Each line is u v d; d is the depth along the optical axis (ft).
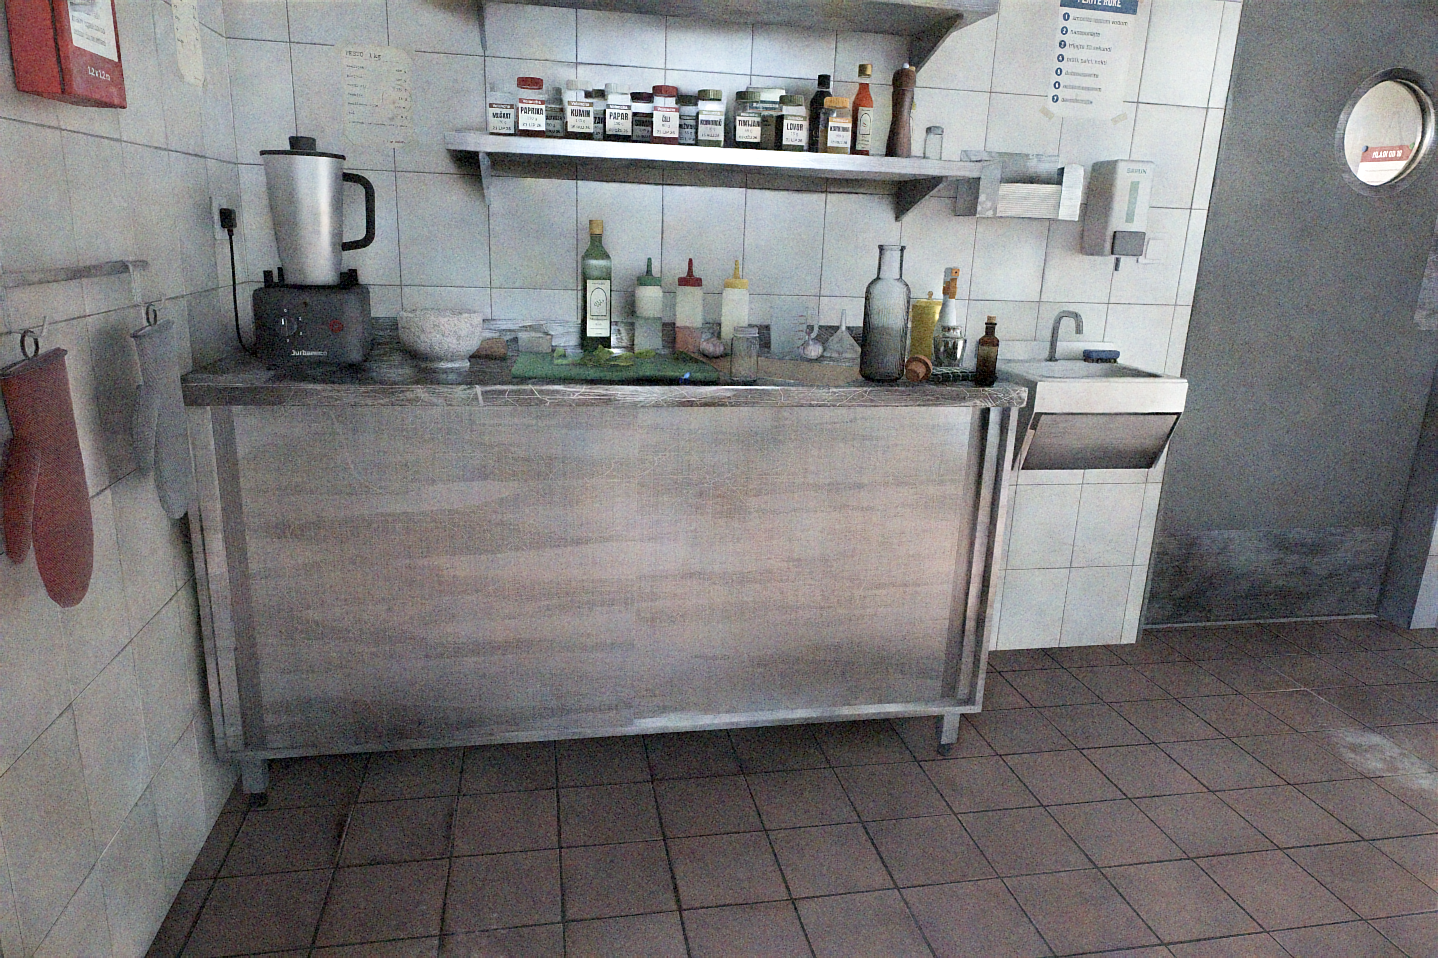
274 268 7.010
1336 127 8.693
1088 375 8.191
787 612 6.542
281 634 5.840
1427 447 9.737
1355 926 5.576
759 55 7.253
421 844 5.982
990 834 6.306
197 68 5.979
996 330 8.231
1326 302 9.168
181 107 5.703
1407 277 9.264
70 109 4.324
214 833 6.010
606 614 6.213
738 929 5.363
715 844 6.093
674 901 5.564
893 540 6.548
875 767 7.043
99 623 4.532
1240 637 9.662
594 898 5.565
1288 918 5.624
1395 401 9.630
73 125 4.350
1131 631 9.360
